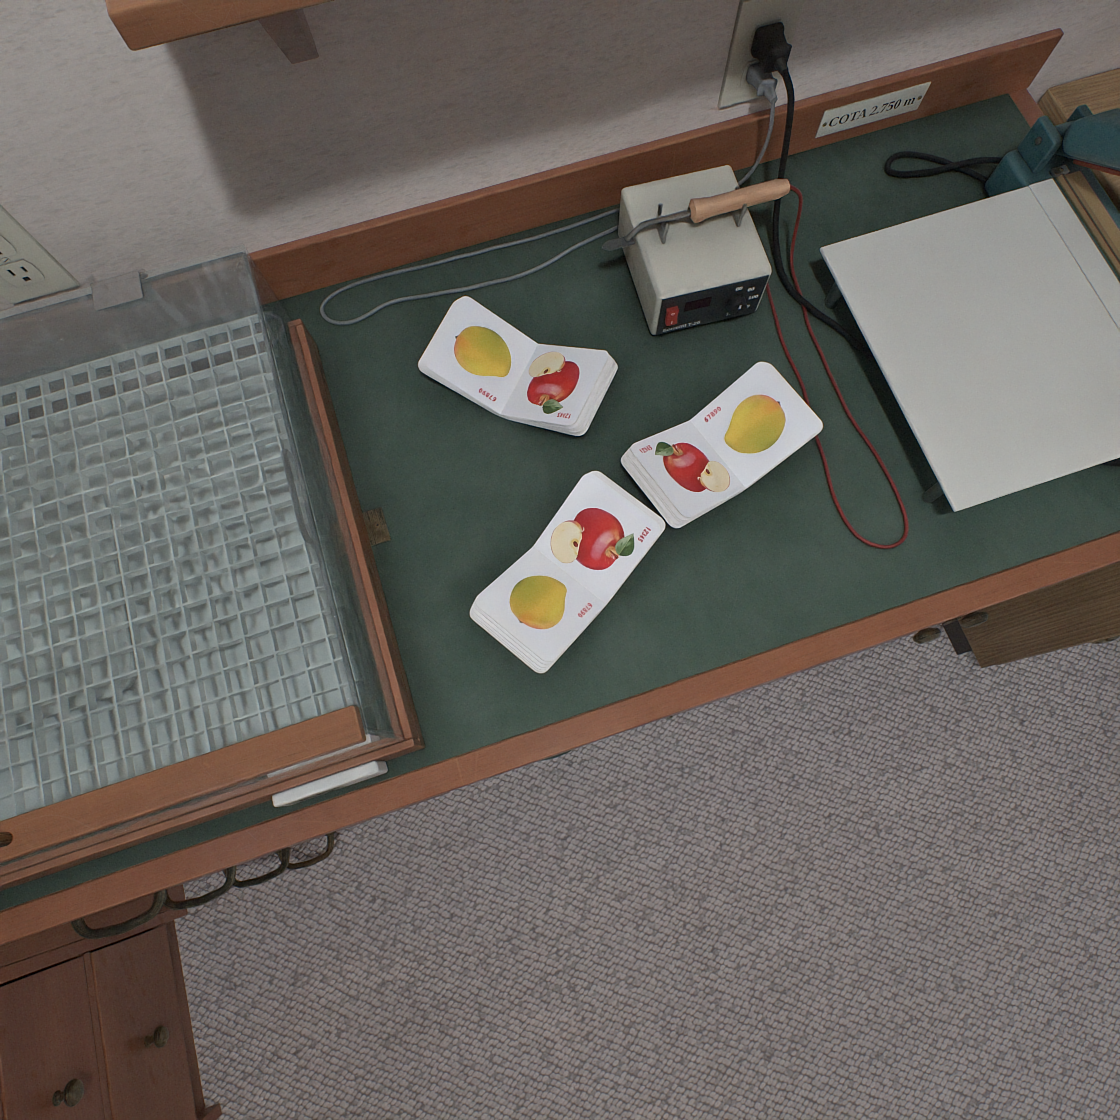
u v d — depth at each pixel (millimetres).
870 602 745
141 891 677
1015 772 1557
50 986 1089
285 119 664
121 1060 1183
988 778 1554
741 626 739
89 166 646
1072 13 852
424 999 1450
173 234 738
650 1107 1394
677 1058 1417
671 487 736
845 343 828
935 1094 1395
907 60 837
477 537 769
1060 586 1225
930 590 747
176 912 1461
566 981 1456
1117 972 1449
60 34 545
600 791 1556
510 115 736
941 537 763
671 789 1555
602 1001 1445
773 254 863
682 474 751
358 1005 1449
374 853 1527
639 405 810
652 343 832
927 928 1475
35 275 724
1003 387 740
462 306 795
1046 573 751
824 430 799
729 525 769
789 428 759
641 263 784
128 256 746
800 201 776
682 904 1493
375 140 713
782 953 1465
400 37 628
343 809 695
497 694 723
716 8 699
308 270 826
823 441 795
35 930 669
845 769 1563
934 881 1499
